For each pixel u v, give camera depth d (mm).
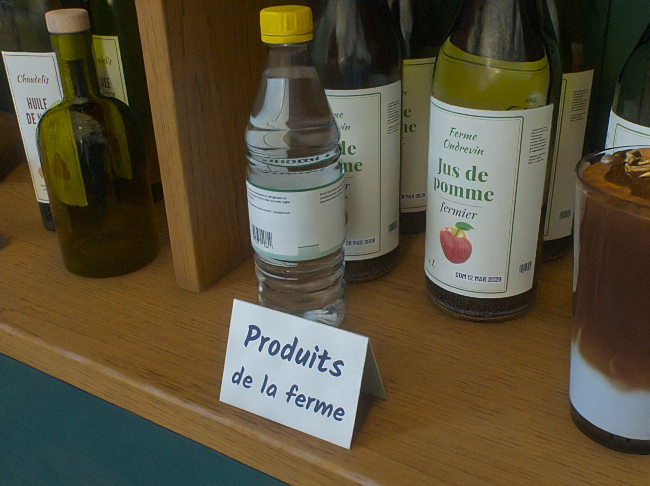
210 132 515
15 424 597
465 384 438
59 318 522
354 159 499
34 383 531
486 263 469
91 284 565
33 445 595
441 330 491
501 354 464
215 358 471
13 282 573
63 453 571
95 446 520
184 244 531
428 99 568
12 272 588
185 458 461
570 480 366
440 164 460
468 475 371
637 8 538
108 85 649
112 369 464
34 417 555
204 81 498
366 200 515
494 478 369
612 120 413
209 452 443
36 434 583
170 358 472
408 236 622
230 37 512
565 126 513
